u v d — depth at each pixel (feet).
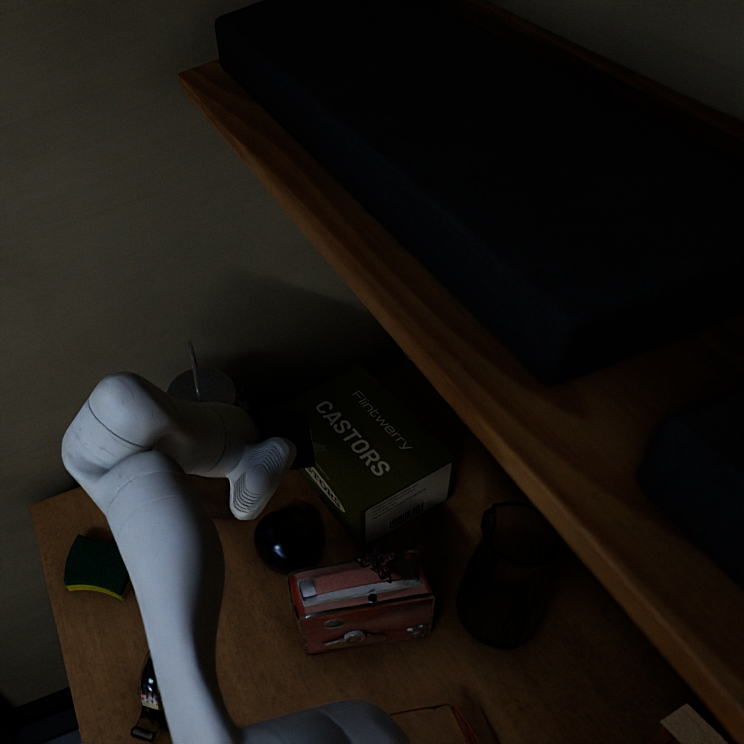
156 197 2.726
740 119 1.577
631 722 2.421
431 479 2.918
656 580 0.983
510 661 2.628
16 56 2.250
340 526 3.135
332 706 1.251
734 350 1.194
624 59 1.806
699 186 1.234
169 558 1.532
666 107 1.658
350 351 3.633
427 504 3.047
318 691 2.706
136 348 3.213
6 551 3.947
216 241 2.942
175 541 1.565
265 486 2.246
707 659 0.908
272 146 1.918
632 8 1.732
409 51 1.762
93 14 2.230
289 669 2.783
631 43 1.770
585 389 1.208
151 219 2.785
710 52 1.586
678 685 2.462
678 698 2.437
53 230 2.697
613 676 2.523
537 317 1.158
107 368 3.245
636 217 1.219
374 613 2.567
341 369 3.708
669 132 1.345
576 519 1.064
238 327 3.302
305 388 3.729
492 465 3.168
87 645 3.031
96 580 3.133
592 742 2.408
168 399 2.077
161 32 2.324
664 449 0.974
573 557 2.826
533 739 2.451
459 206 1.338
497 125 1.480
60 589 3.235
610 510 1.062
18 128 2.403
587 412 1.178
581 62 1.857
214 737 1.180
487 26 2.088
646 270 1.137
